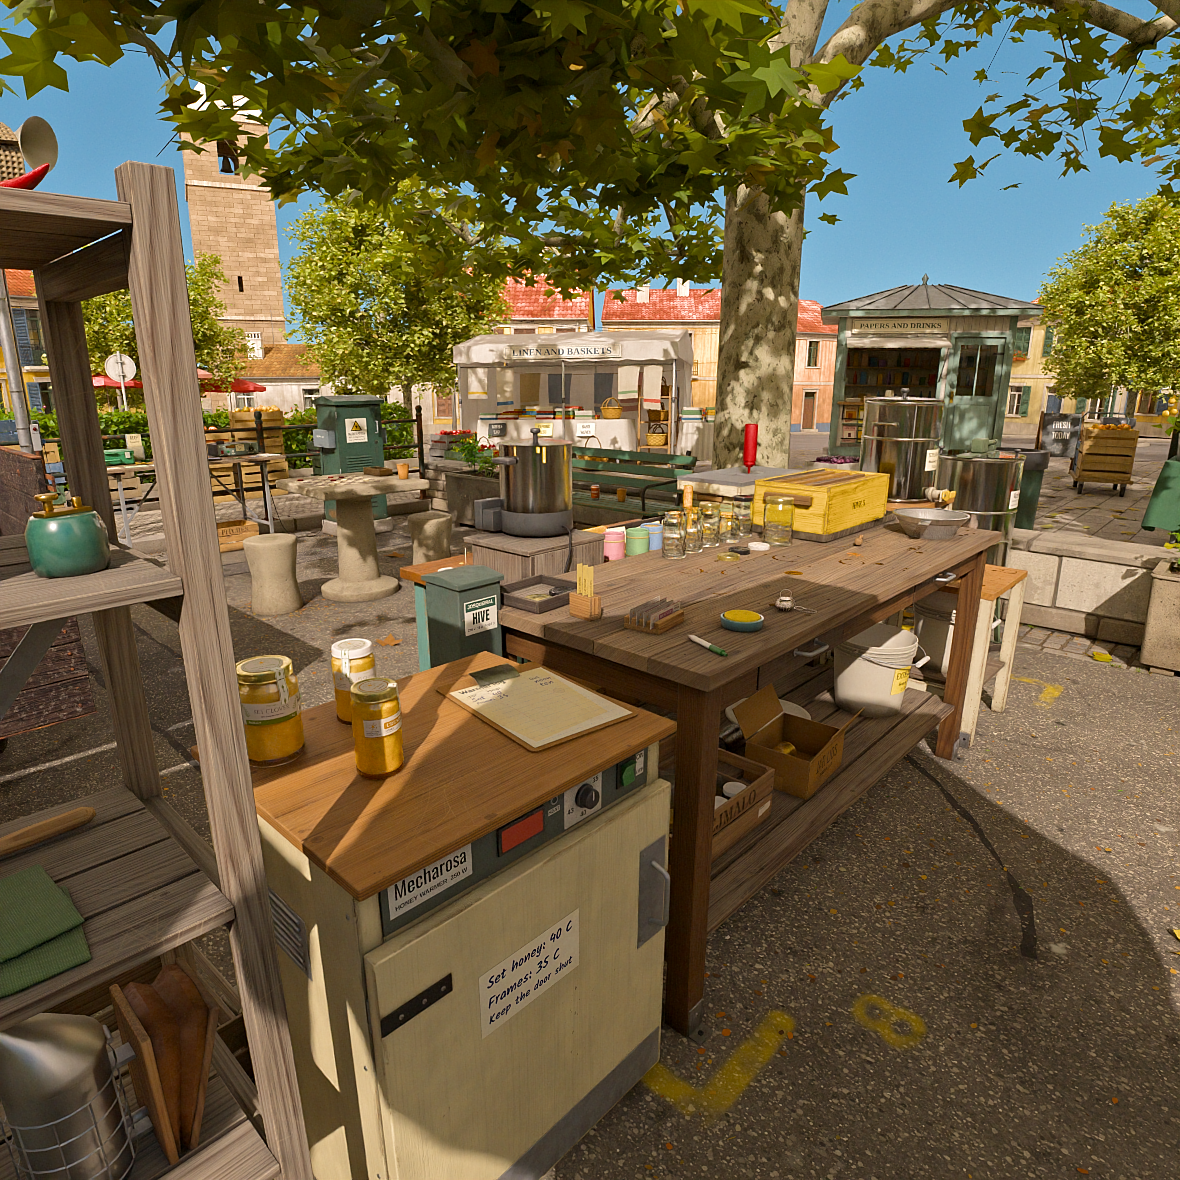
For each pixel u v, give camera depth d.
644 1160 1.347
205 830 2.349
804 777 2.112
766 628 1.584
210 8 1.760
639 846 1.262
